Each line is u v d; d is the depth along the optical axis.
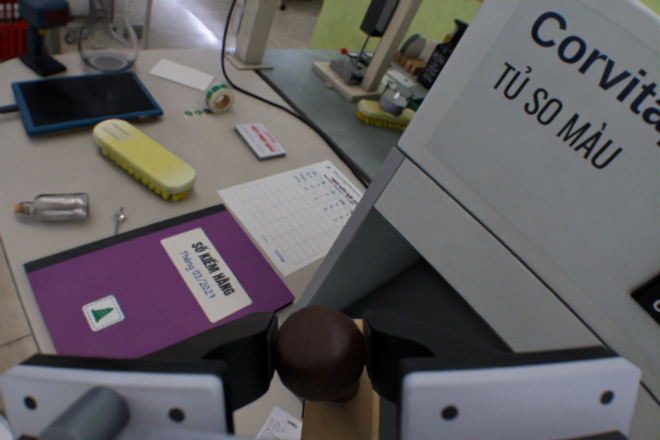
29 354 1.037
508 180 0.204
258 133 0.814
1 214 0.487
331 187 0.792
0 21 2.067
